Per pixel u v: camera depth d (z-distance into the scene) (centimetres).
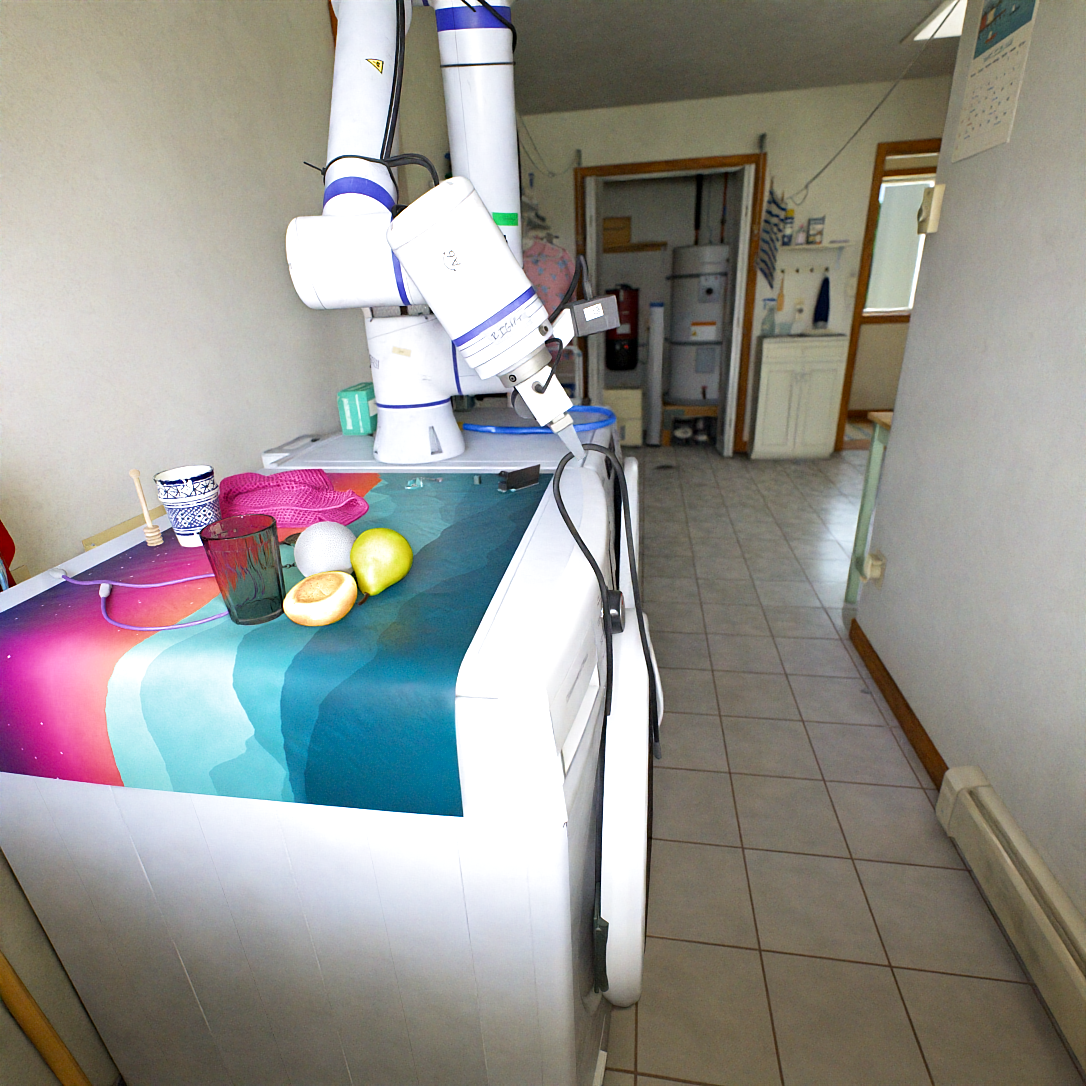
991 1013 113.2
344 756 56.7
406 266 58.8
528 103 402.0
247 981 78.4
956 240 160.8
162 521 97.0
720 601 264.0
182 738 59.2
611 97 397.6
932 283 173.8
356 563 67.6
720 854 147.2
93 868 73.9
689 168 426.5
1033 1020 111.8
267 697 56.5
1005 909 122.4
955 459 158.9
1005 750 134.6
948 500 162.1
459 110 97.6
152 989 82.7
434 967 70.7
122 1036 89.4
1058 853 117.1
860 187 415.0
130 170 108.7
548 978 68.4
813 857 145.4
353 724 55.5
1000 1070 105.1
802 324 453.1
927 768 168.0
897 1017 113.3
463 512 94.1
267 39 146.6
